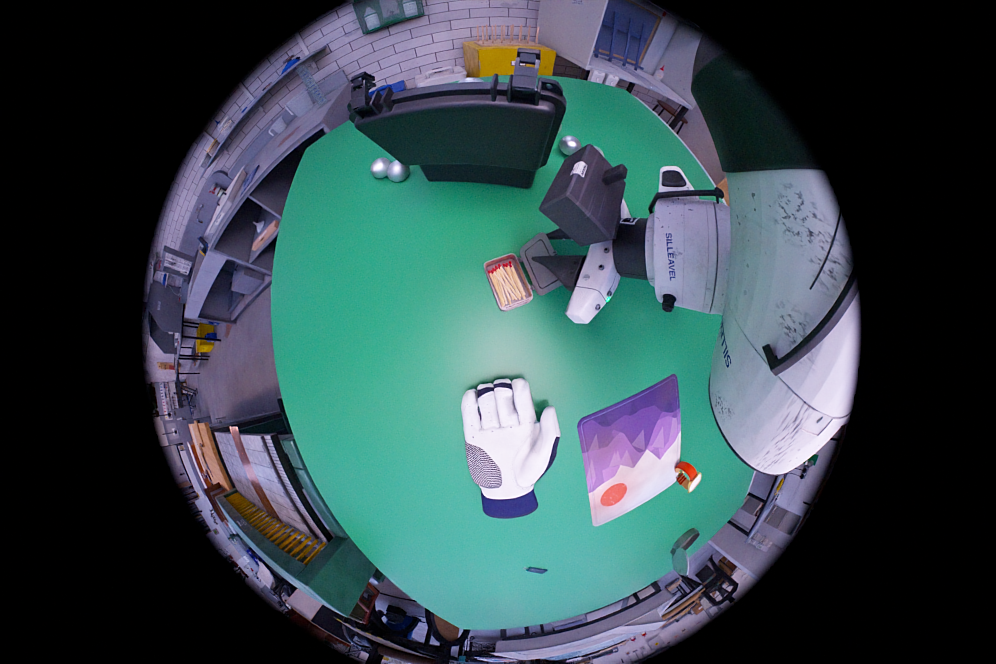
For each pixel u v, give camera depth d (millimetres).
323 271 284
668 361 278
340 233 291
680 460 261
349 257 287
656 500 253
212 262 380
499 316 281
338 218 294
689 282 98
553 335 280
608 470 261
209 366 1025
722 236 68
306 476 280
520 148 166
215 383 1012
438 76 543
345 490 249
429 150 178
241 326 1115
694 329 284
